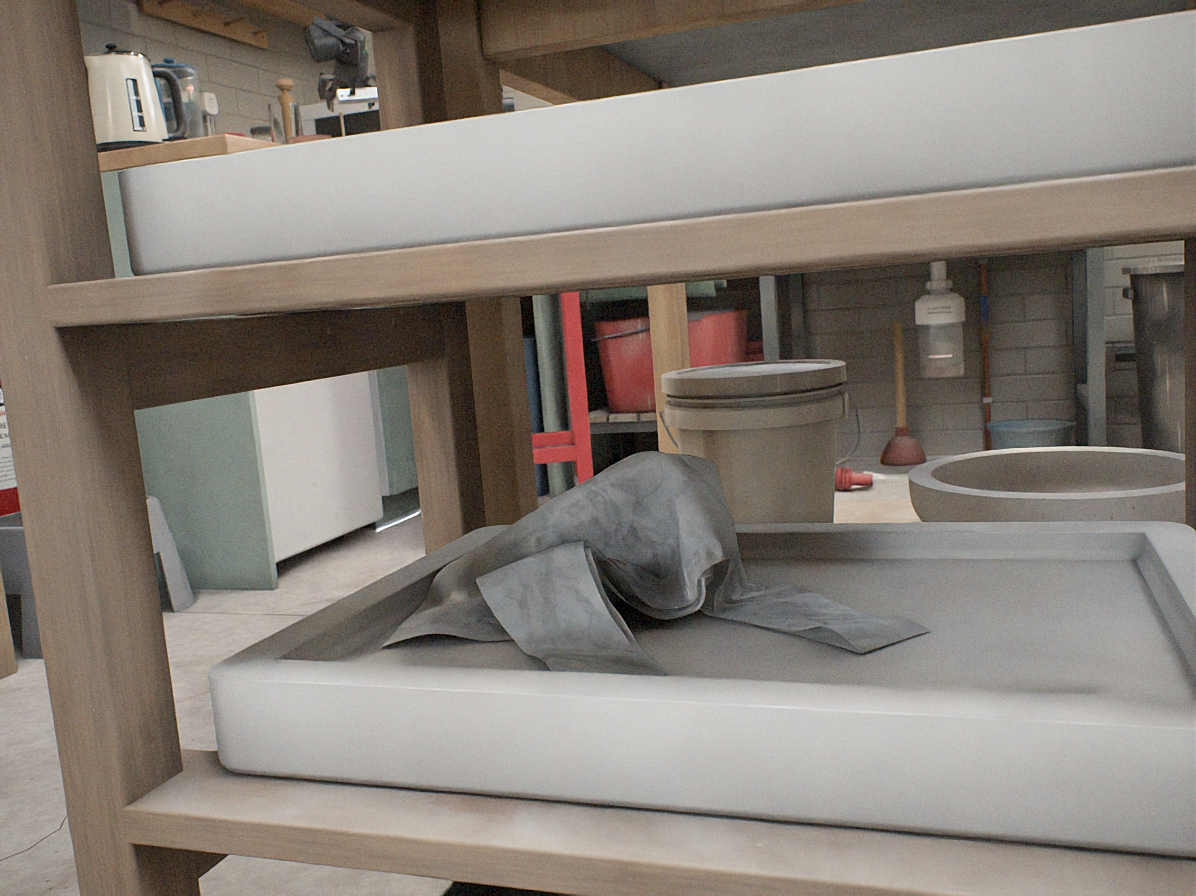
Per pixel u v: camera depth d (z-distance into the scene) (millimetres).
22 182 509
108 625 542
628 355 2910
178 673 1729
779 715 468
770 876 438
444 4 925
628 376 2924
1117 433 3017
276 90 3265
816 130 425
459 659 620
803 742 466
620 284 614
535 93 1110
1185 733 415
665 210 450
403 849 496
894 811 458
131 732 554
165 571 2098
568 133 459
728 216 403
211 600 2176
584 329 3226
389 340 808
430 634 673
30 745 1472
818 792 468
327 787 552
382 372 2670
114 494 548
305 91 3405
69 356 524
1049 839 439
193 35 2928
